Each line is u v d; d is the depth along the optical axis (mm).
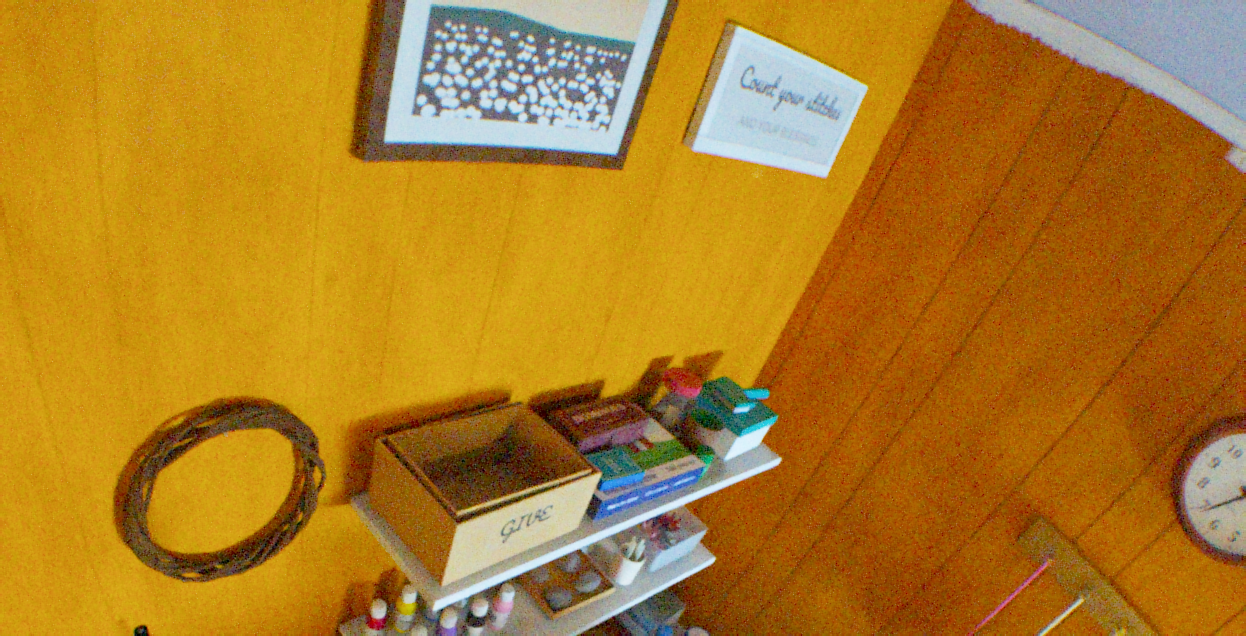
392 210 622
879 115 934
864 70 821
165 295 546
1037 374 977
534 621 1261
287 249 588
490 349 874
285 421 715
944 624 1308
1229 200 611
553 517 912
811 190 1005
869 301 1169
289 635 1088
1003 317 984
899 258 1085
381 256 659
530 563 927
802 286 1249
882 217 1073
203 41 394
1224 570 822
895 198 1036
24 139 371
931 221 1007
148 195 467
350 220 604
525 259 783
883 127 968
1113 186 742
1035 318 940
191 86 418
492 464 1021
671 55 640
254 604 971
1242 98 467
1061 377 946
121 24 350
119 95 390
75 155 405
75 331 515
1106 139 715
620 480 988
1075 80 703
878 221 1082
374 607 1069
